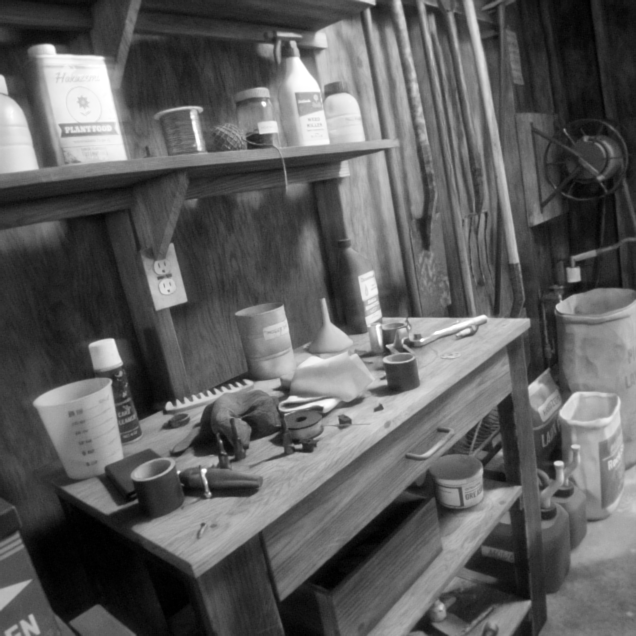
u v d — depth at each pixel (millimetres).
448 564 981
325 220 1463
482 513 1111
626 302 2041
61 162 757
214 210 1221
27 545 927
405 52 1451
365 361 1059
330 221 1452
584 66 2489
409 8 1753
